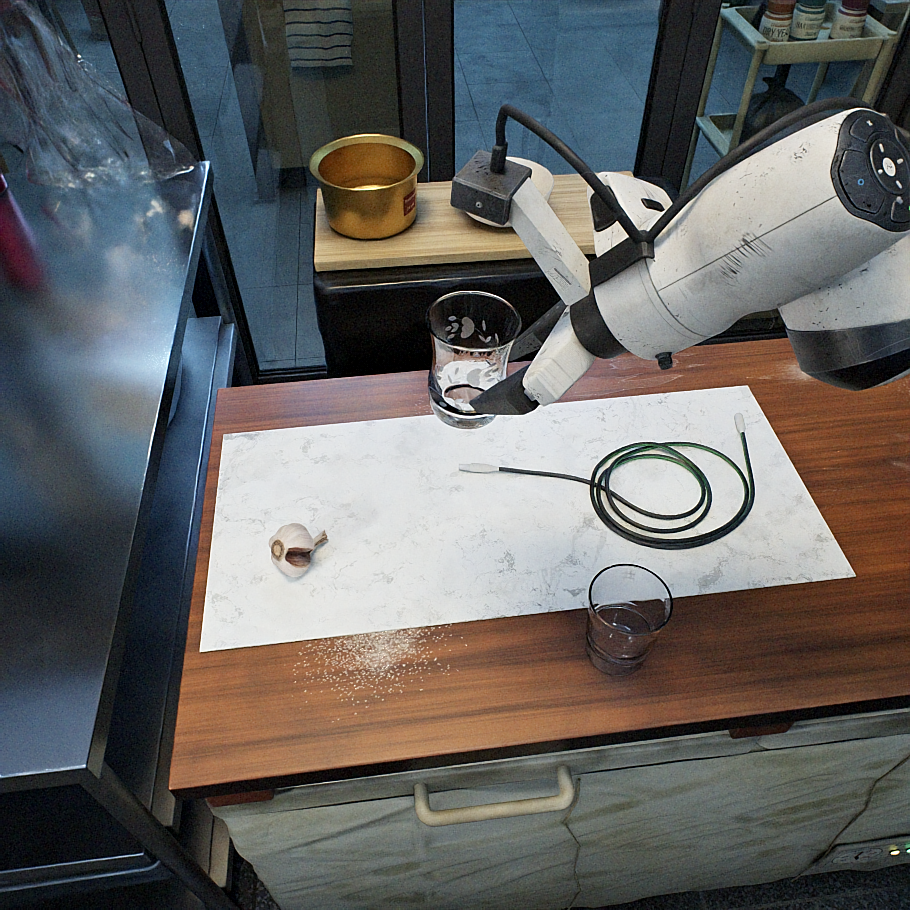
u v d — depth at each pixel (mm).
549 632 806
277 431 1006
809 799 1008
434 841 947
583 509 913
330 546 880
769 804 983
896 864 1341
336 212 1152
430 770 782
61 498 947
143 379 1096
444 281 1143
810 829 1103
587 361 552
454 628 810
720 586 839
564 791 780
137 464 985
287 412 1034
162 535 1355
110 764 1084
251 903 1372
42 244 1336
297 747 726
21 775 721
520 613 819
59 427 1031
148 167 1523
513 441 990
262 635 803
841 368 498
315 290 1140
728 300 457
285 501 925
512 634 805
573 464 962
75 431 1026
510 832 950
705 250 444
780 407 1033
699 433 997
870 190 391
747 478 944
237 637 802
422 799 775
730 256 434
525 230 522
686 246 457
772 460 964
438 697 759
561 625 812
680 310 474
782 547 874
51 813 1040
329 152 1184
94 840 1016
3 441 1014
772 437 991
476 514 910
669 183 1330
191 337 1730
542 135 458
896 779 969
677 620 815
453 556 869
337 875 987
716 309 468
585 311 539
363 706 753
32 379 1097
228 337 1729
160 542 1345
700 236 445
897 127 447
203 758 720
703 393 1048
